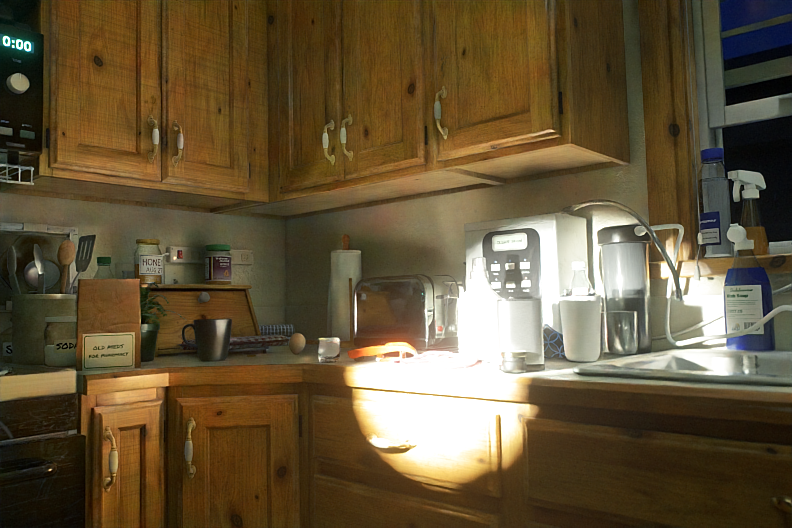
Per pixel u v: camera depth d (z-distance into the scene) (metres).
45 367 1.427
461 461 1.185
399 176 1.738
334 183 1.903
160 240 2.156
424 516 1.237
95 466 1.344
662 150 1.575
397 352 1.763
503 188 1.889
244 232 2.399
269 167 2.107
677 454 0.938
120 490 1.381
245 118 2.030
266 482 1.466
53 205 1.917
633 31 1.651
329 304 2.161
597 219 1.697
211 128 1.949
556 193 1.777
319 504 1.429
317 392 1.475
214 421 1.458
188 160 1.883
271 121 2.108
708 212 1.506
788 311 1.389
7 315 1.792
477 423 1.165
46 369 1.410
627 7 1.663
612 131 1.576
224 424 1.459
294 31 2.028
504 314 1.211
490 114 1.540
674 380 1.014
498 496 1.141
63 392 1.314
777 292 1.382
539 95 1.446
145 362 1.630
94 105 1.696
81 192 1.924
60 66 1.631
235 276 2.359
